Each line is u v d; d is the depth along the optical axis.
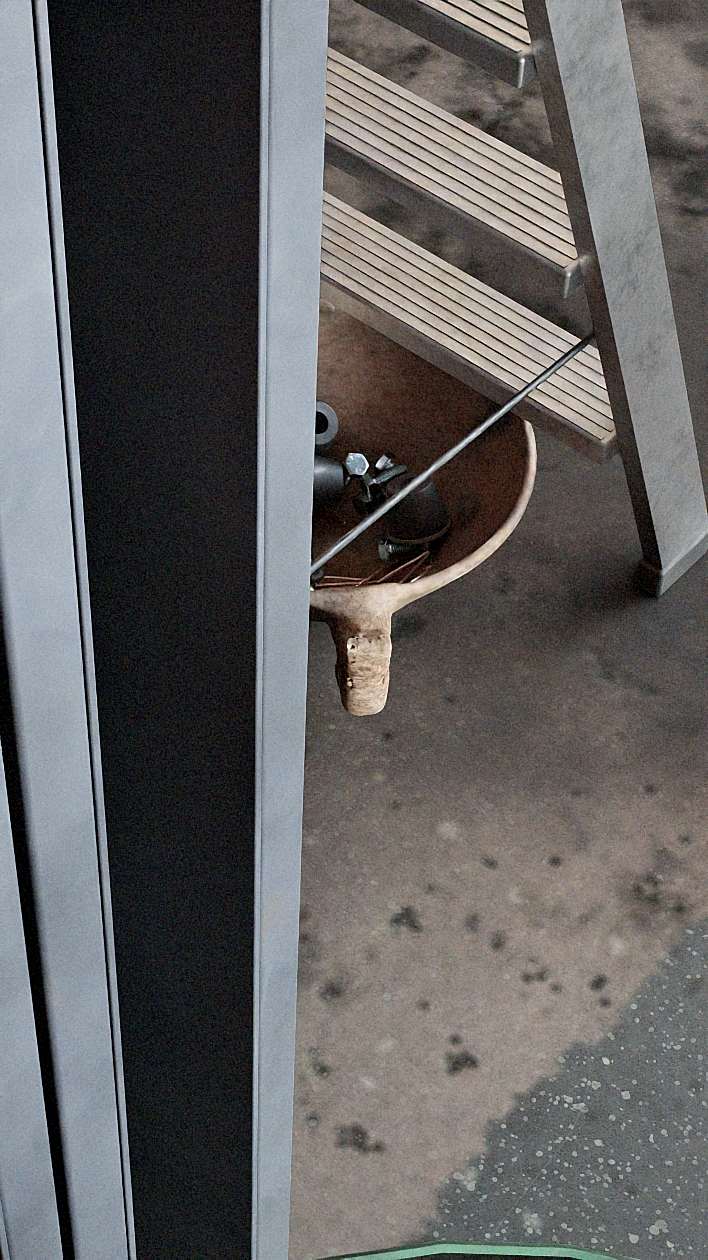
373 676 1.752
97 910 0.940
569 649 1.883
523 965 1.695
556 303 2.141
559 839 1.765
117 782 1.067
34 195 0.671
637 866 1.752
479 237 1.613
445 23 1.425
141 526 0.924
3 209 0.665
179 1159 1.291
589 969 1.694
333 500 1.933
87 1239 1.116
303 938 1.703
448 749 1.815
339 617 1.753
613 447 1.764
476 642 1.884
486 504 1.889
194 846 1.059
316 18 0.737
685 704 1.851
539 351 1.814
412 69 2.352
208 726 0.987
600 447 1.755
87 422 0.902
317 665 1.864
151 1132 1.292
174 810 1.050
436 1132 1.608
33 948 0.932
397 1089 1.628
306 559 0.925
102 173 0.804
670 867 1.753
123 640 0.986
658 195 2.241
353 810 1.776
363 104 1.684
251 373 0.821
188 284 0.812
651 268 1.623
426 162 1.644
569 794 1.792
